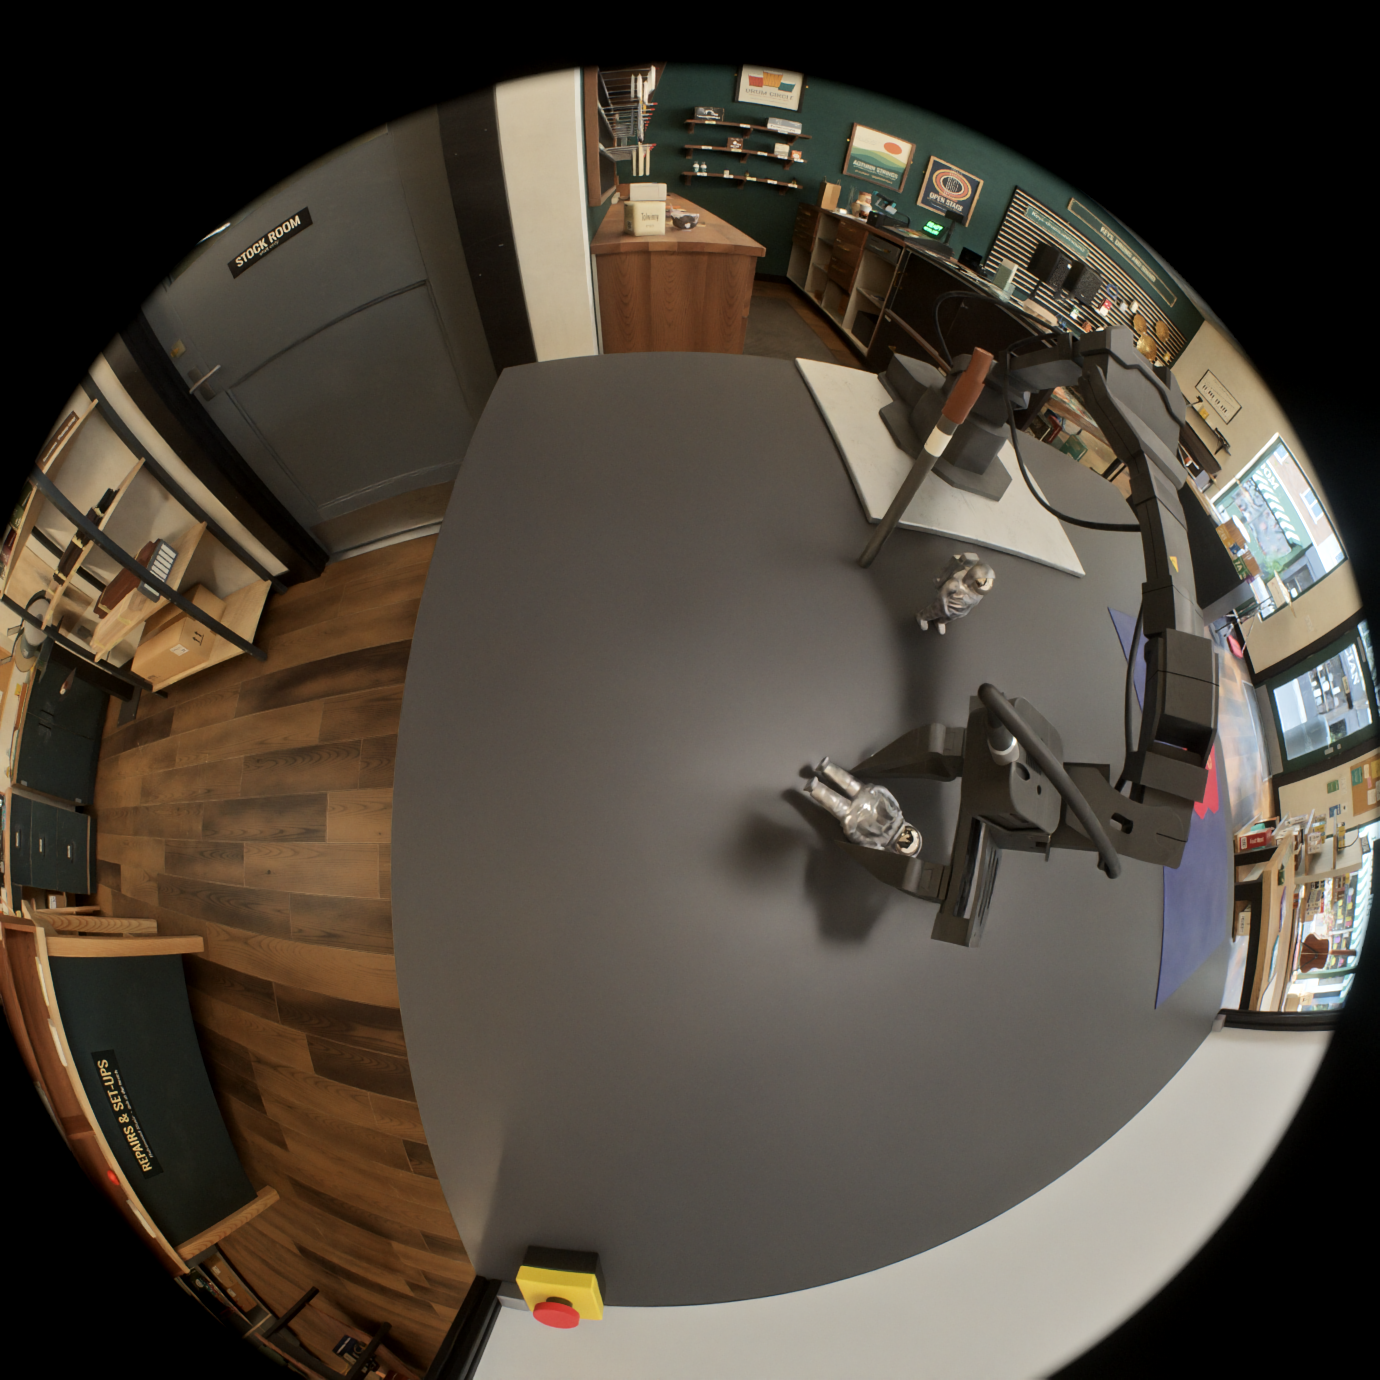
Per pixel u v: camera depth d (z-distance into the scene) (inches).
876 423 16.57
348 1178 31.60
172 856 39.65
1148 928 11.96
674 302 26.40
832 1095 10.96
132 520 18.46
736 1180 10.23
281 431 26.16
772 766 13.07
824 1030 11.45
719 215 53.53
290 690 45.91
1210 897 12.13
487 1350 4.29
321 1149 32.31
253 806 42.39
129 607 22.67
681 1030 11.41
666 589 14.24
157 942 27.61
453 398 32.41
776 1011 11.57
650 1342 6.18
